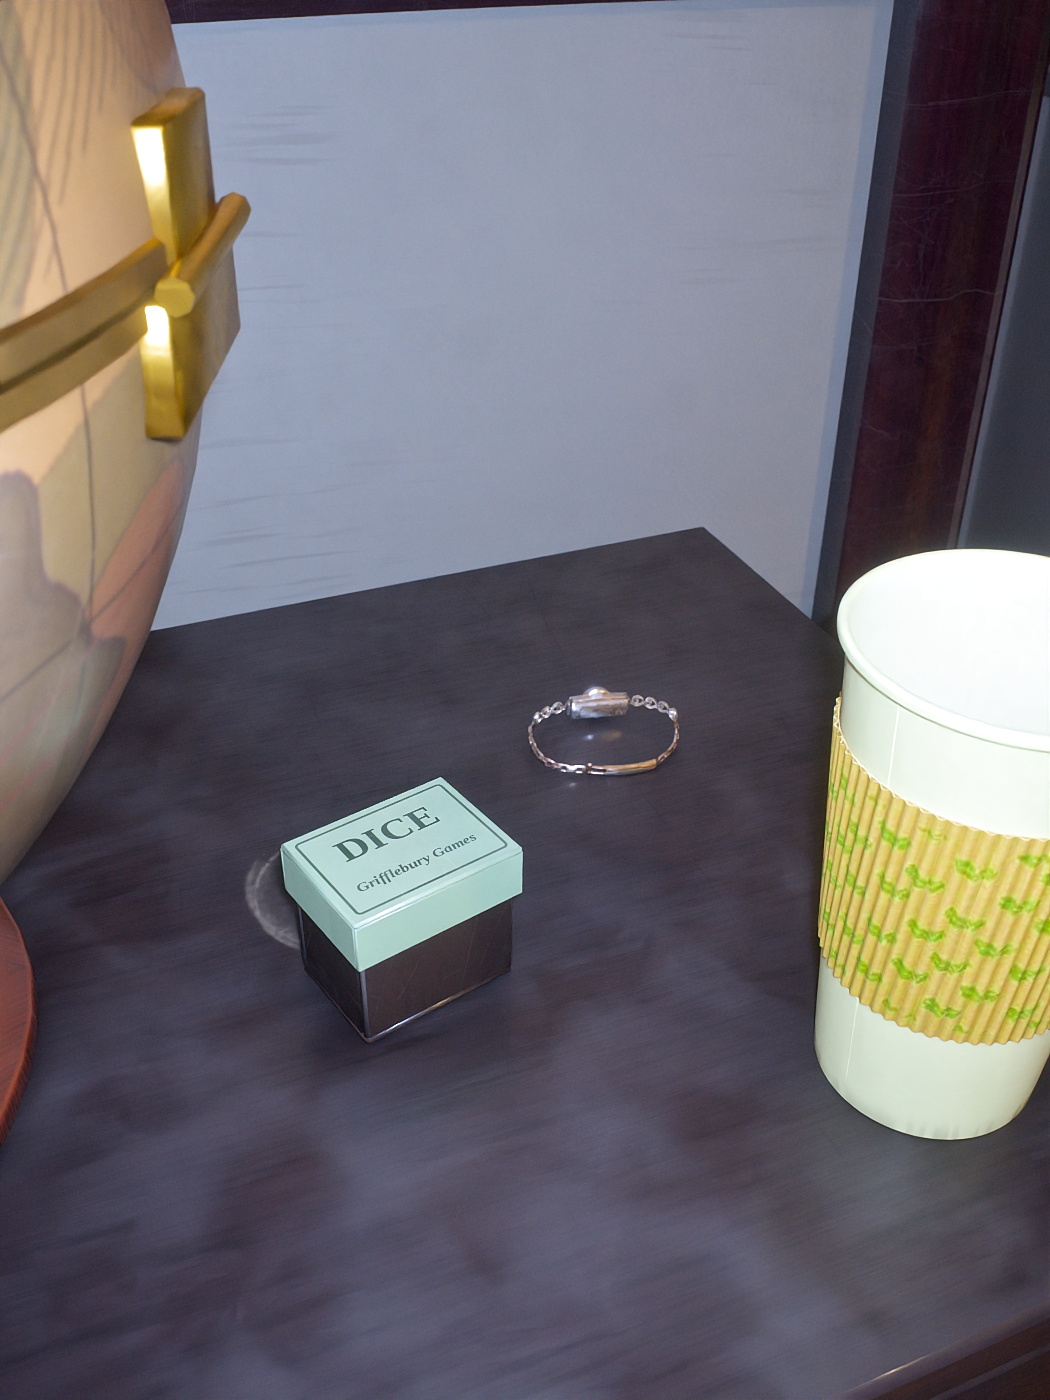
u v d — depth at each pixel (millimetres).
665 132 618
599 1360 323
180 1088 392
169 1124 381
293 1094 391
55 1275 341
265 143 553
